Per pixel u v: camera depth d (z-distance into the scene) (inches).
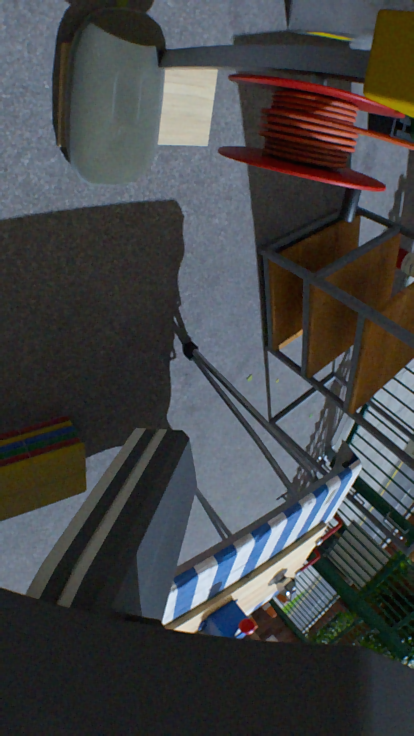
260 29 32.47
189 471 4.08
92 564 2.49
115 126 27.96
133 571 2.62
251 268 53.07
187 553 96.80
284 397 79.28
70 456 43.98
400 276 82.01
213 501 87.33
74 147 27.92
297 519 33.61
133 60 25.02
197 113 34.67
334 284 48.82
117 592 2.35
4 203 30.03
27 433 43.98
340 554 122.89
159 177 37.54
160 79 27.76
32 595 2.26
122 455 3.73
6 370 39.43
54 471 43.71
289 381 76.84
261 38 33.24
